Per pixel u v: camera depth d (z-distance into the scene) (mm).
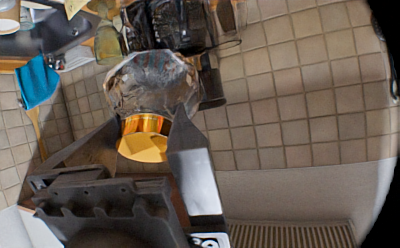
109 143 166
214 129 659
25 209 655
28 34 715
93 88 865
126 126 155
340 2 442
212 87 464
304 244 490
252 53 567
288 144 566
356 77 460
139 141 157
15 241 660
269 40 541
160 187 82
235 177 660
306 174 561
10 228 657
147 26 495
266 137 591
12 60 714
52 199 96
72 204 91
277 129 573
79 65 848
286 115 556
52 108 905
